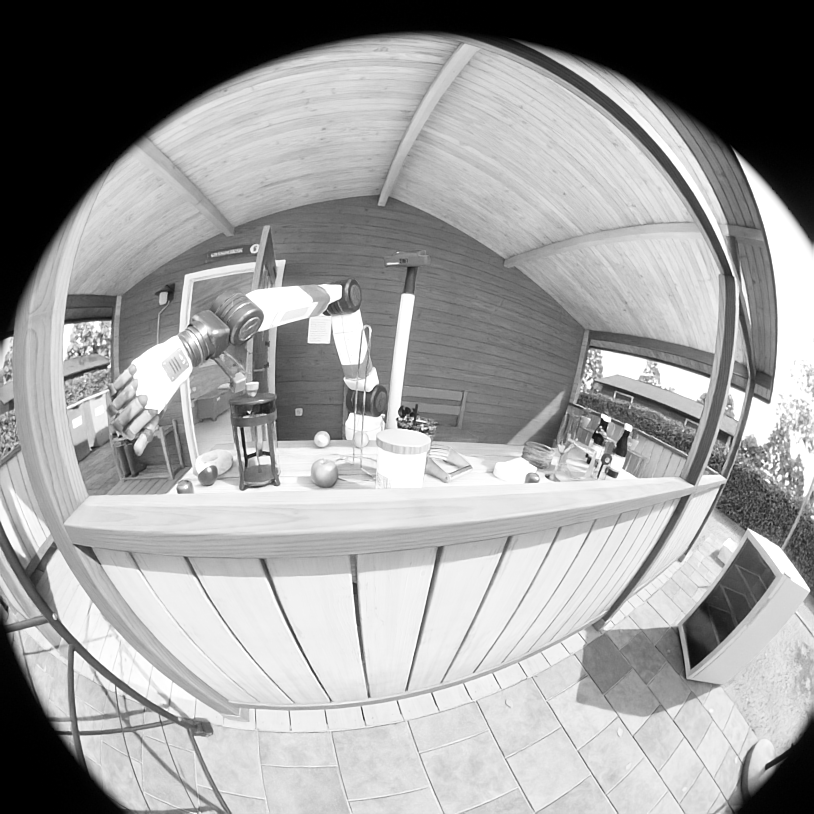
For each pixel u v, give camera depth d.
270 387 2.063
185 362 0.214
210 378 3.578
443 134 0.568
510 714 0.756
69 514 0.113
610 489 0.487
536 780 0.464
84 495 0.154
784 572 0.316
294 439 2.398
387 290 1.990
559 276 1.925
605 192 0.610
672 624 1.105
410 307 0.855
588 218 0.934
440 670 0.652
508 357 2.697
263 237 0.826
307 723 0.616
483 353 2.592
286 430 2.326
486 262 2.067
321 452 0.707
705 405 0.621
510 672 0.946
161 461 1.871
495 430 3.120
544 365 2.883
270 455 0.479
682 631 0.983
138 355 1.265
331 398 2.340
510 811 0.353
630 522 0.605
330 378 2.244
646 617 1.196
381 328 2.164
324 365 2.164
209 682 0.400
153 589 0.239
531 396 3.045
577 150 0.389
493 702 0.811
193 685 0.344
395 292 2.025
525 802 0.380
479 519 0.323
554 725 0.685
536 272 2.074
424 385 2.580
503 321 2.463
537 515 0.359
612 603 1.049
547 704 0.789
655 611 1.232
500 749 0.614
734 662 0.484
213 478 0.451
